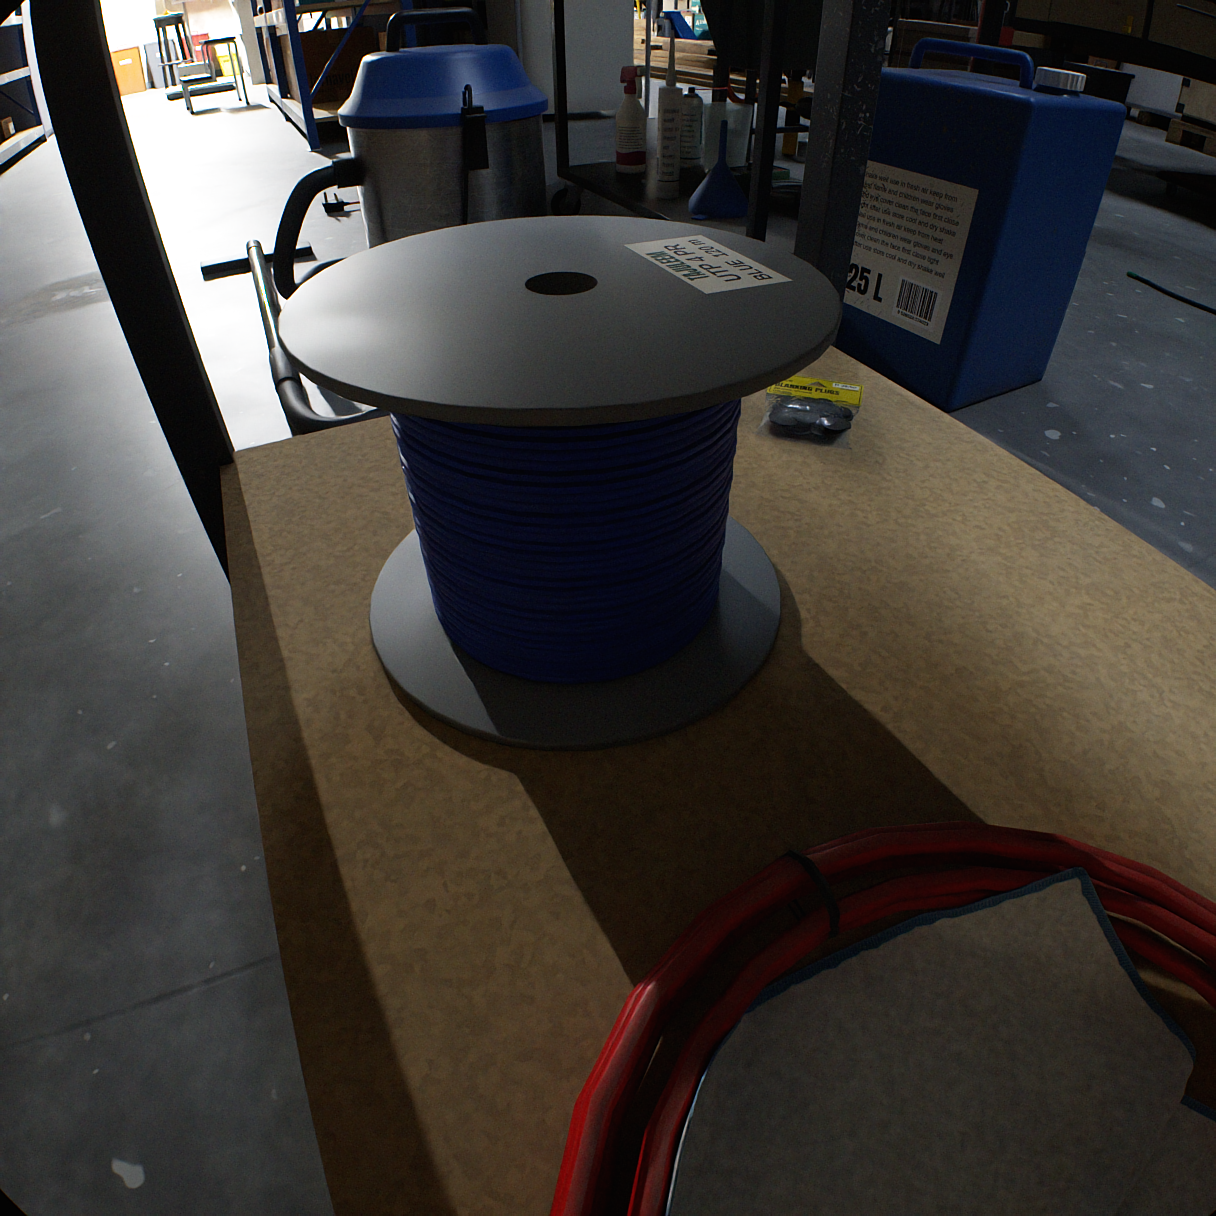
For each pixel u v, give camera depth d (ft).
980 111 2.686
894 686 1.379
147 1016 1.437
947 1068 0.880
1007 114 2.599
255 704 1.347
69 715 2.056
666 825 1.161
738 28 6.756
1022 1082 0.860
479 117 3.357
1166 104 14.244
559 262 1.231
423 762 1.252
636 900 1.068
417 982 0.976
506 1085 0.879
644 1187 0.729
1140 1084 0.813
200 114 14.258
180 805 1.838
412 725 1.312
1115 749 1.259
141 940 1.563
